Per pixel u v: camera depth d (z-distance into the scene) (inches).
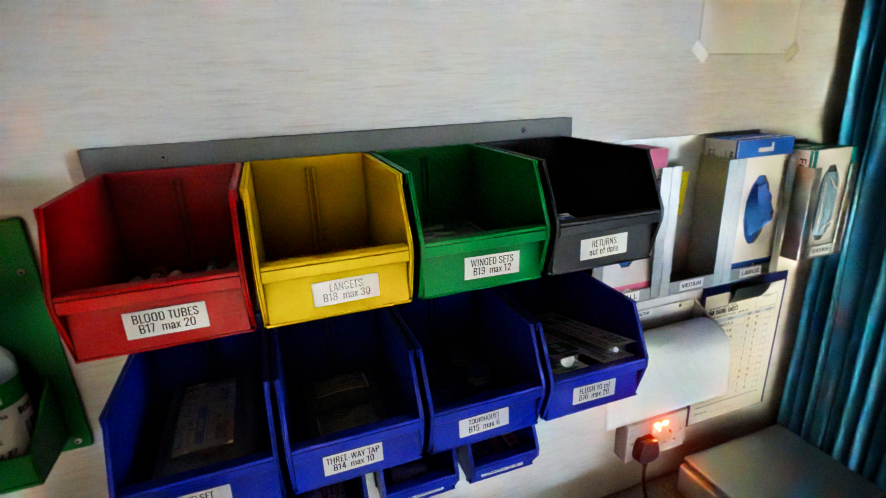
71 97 20.44
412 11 24.15
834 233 34.94
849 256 35.98
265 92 22.91
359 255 17.22
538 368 22.08
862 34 33.15
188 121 22.16
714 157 31.99
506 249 19.78
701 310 36.17
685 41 30.18
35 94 20.00
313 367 26.32
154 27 20.74
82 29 19.93
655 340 32.62
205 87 22.01
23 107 19.98
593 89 28.90
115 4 20.07
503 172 22.56
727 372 33.94
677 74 30.67
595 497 39.58
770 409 44.64
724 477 36.05
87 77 20.43
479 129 26.29
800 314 39.97
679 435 38.93
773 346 42.10
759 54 32.46
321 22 22.89
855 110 34.67
